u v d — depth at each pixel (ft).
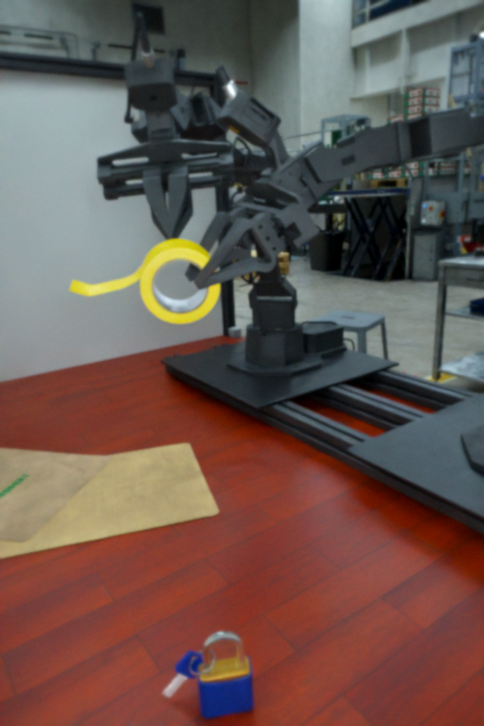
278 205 1.685
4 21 52.238
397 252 24.745
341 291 22.109
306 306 19.457
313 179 1.701
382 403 3.108
